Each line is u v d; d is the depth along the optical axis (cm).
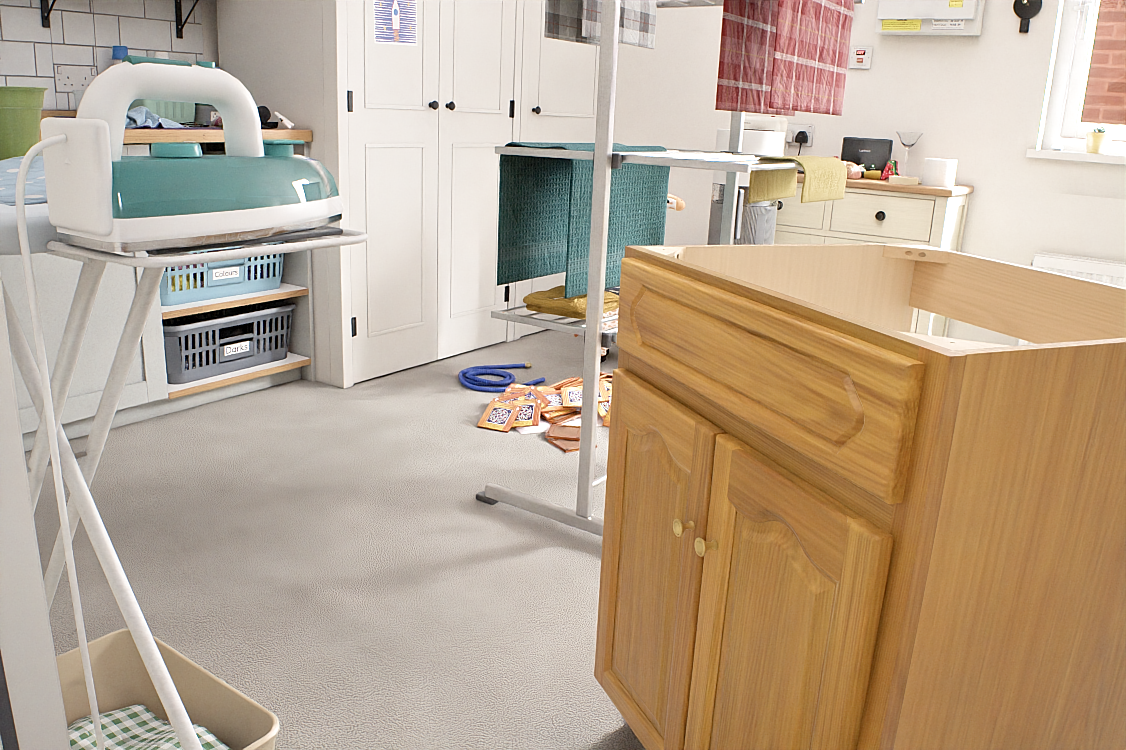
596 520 212.3
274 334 313.7
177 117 296.6
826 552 84.0
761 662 96.0
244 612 175.4
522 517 223.6
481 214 363.8
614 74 185.2
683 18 394.1
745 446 98.5
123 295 259.8
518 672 160.8
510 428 283.6
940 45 336.1
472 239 362.3
